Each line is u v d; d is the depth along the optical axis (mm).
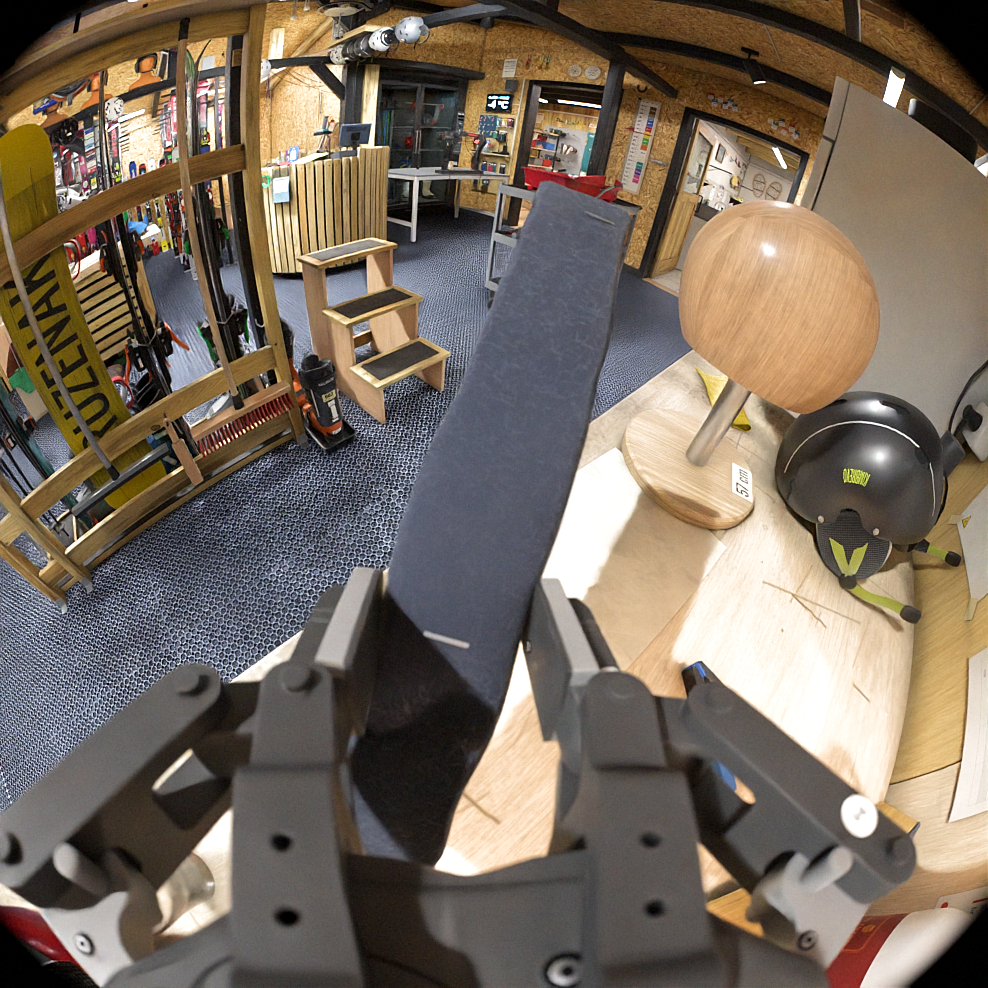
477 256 3386
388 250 1560
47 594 824
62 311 547
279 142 3737
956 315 255
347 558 1298
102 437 864
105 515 1133
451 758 86
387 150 2405
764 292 212
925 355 346
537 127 6643
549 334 103
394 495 1486
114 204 476
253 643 1056
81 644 855
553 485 98
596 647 79
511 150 3664
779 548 372
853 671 276
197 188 674
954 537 305
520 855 185
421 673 88
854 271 168
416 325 1754
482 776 220
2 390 493
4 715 501
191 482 1260
